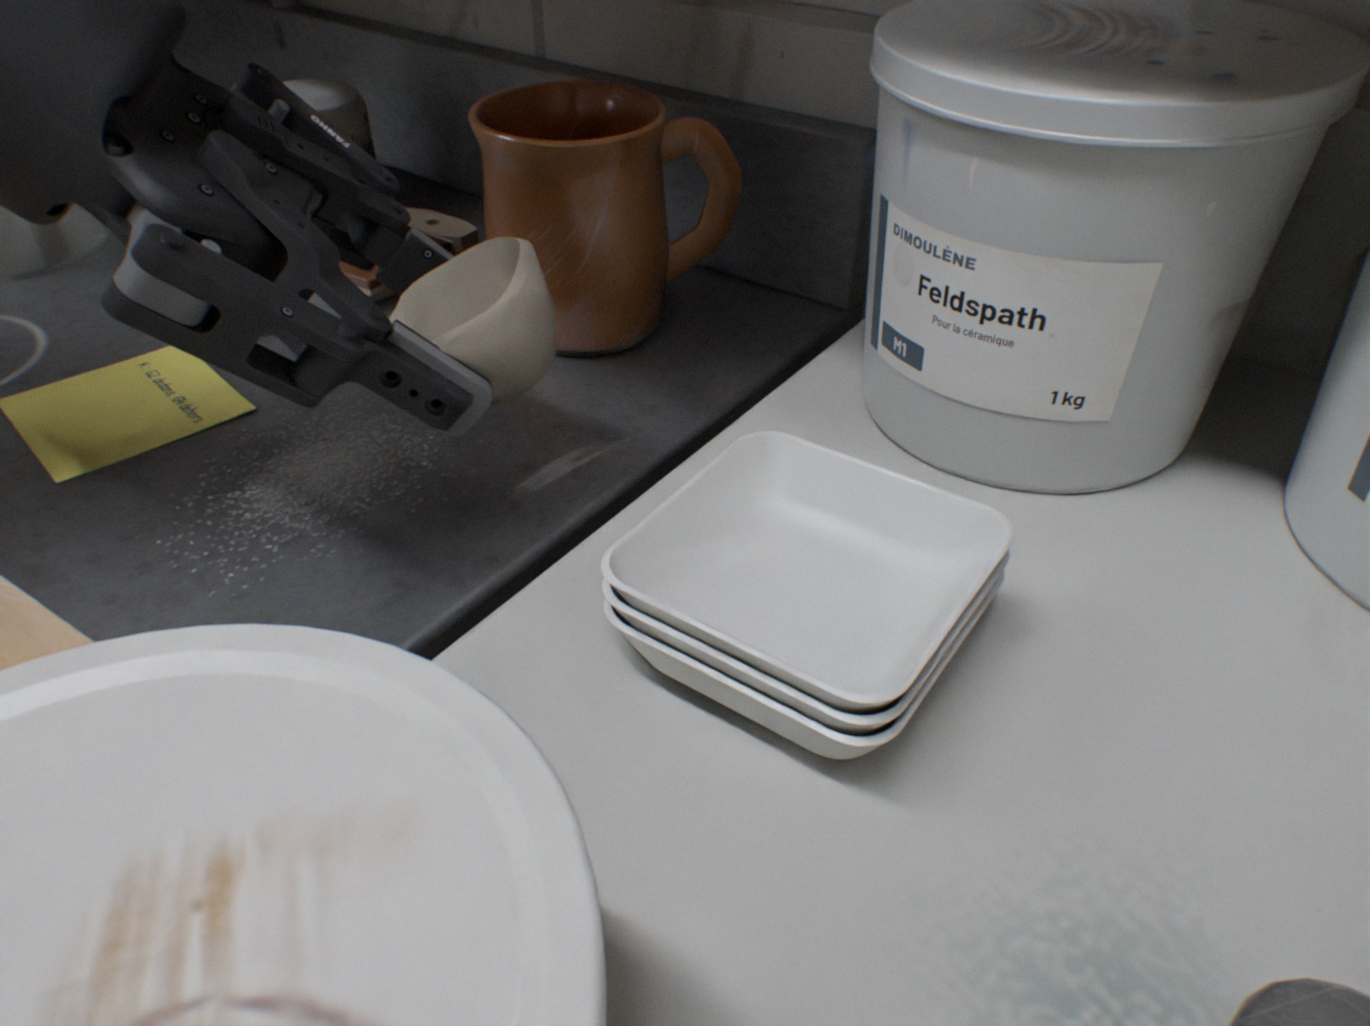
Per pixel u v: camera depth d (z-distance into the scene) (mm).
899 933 226
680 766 261
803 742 255
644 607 258
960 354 331
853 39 458
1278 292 408
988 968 220
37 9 258
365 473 396
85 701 163
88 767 153
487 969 128
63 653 168
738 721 273
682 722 272
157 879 138
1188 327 314
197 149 296
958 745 267
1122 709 277
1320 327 405
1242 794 256
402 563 354
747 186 502
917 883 236
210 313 279
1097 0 356
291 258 298
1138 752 266
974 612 271
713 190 471
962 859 241
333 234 361
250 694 164
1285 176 293
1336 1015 196
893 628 276
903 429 366
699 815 250
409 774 152
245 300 269
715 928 227
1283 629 301
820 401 400
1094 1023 211
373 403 436
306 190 328
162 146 287
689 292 521
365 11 628
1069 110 272
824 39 466
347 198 344
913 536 295
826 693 233
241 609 336
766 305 509
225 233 289
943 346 334
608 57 539
